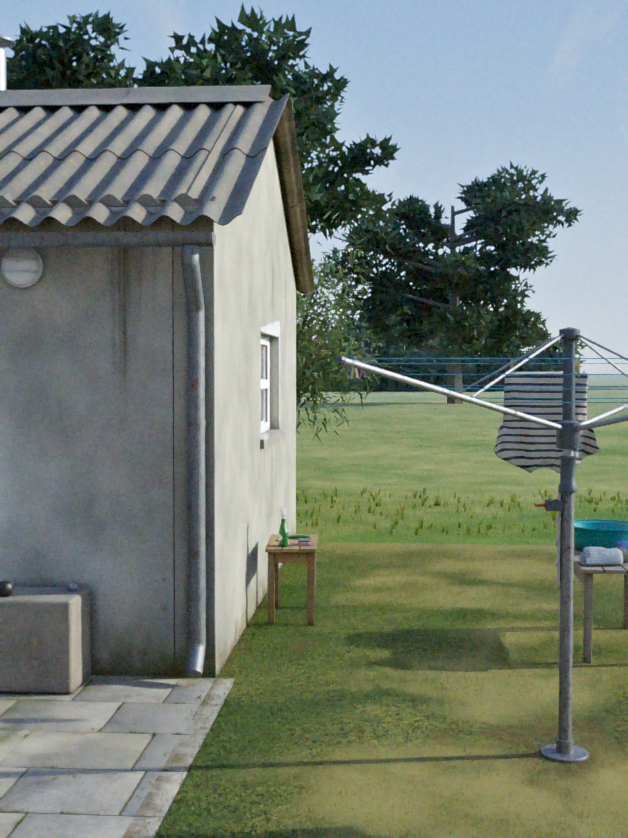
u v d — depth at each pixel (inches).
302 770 155.31
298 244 339.36
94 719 178.22
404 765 157.34
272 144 291.98
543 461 185.08
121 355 201.31
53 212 195.60
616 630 240.47
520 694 192.31
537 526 401.62
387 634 236.66
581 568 212.15
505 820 137.99
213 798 145.11
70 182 218.97
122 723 176.19
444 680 201.04
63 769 155.68
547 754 160.67
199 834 133.77
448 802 143.77
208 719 177.33
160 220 199.69
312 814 139.88
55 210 196.61
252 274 252.19
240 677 202.59
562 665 160.72
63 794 146.43
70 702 187.42
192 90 278.02
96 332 201.46
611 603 267.75
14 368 202.87
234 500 225.30
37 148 241.57
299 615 254.62
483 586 289.29
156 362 200.90
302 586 288.10
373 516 433.80
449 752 162.78
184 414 200.95
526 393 184.44
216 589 202.91
